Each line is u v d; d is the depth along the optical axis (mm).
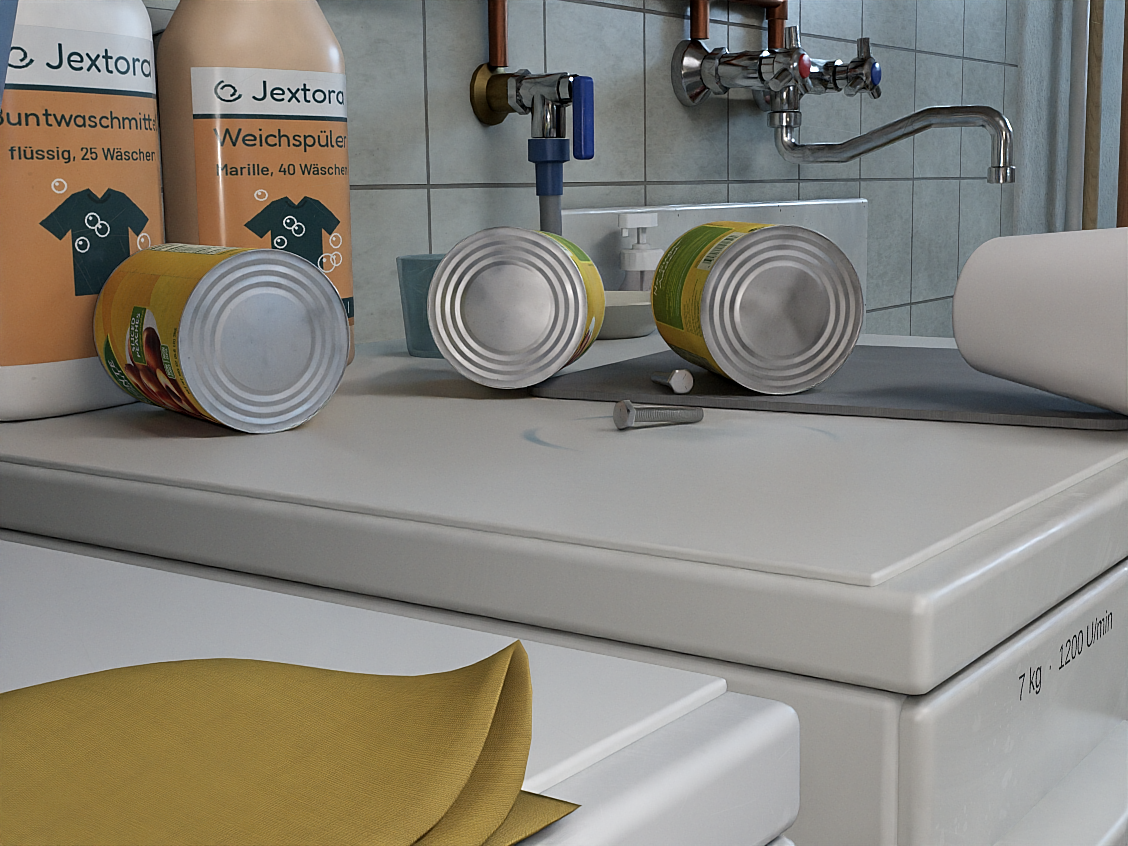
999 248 658
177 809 240
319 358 661
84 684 267
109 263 721
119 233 726
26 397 690
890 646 398
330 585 513
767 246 699
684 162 1462
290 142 825
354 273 1110
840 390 724
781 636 416
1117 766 503
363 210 1113
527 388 759
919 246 1925
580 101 1161
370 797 242
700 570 430
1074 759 502
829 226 1696
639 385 753
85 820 237
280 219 824
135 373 678
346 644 349
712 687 317
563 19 1291
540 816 248
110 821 237
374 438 634
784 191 1628
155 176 752
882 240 1835
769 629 418
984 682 430
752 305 702
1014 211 2190
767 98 1557
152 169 749
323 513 511
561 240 787
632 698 309
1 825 234
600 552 449
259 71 807
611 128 1360
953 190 2000
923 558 429
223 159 802
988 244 667
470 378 741
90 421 693
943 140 1961
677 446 604
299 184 831
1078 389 627
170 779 247
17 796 240
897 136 1434
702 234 763
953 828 417
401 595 494
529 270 734
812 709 414
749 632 422
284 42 818
